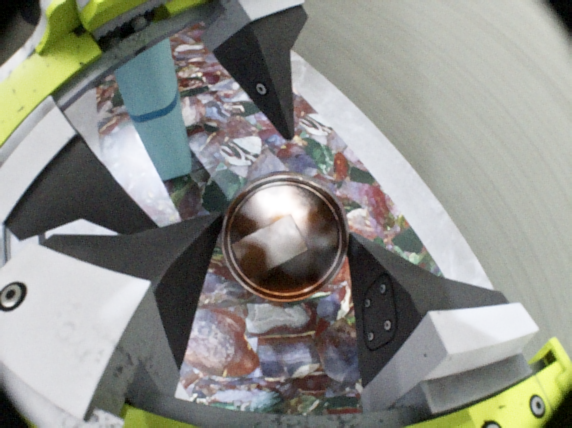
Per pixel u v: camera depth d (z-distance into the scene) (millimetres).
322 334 217
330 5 626
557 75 216
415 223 289
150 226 81
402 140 688
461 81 433
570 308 300
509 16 240
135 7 51
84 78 57
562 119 247
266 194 87
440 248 279
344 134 339
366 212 284
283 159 300
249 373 191
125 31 67
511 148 392
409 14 442
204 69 369
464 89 437
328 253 86
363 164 317
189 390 174
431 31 424
